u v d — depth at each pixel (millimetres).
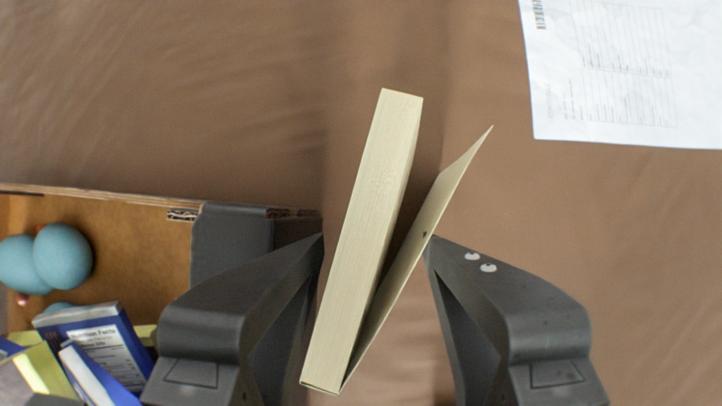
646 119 256
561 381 62
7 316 348
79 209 323
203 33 313
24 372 172
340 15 295
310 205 295
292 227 212
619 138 260
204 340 71
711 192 246
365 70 291
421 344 281
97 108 329
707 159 247
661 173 254
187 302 78
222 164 306
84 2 339
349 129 292
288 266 105
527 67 273
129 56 325
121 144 323
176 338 71
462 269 98
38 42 349
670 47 252
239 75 306
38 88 346
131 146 321
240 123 305
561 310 69
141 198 232
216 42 310
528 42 272
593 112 264
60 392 183
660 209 254
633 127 258
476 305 86
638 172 258
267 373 101
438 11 283
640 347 254
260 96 303
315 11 298
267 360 105
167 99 316
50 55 344
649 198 256
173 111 315
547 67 270
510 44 275
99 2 335
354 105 292
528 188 272
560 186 268
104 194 238
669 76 252
